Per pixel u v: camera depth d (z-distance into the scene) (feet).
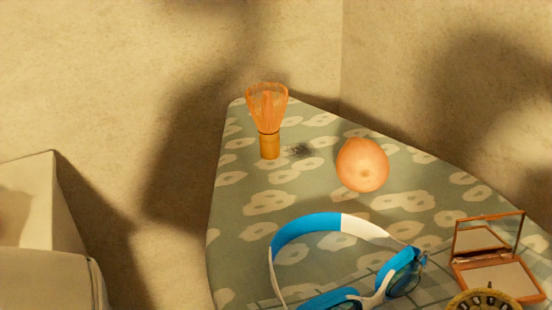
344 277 1.493
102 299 0.590
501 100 1.897
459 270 1.452
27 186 2.310
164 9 2.496
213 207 1.829
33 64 2.349
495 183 2.061
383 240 1.550
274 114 1.908
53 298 0.527
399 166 2.006
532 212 1.881
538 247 1.555
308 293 1.445
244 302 1.428
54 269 0.577
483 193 1.825
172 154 3.029
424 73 2.354
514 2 1.684
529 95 1.745
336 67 3.194
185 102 2.865
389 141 2.179
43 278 0.551
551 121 1.674
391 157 2.067
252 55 2.880
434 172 1.959
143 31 2.514
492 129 1.994
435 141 2.419
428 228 1.671
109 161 2.861
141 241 3.313
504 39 1.788
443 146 2.365
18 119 2.470
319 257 1.577
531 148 1.804
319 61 3.109
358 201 1.819
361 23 2.797
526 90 1.752
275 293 1.454
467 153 2.198
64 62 2.417
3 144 2.505
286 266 1.549
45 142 2.612
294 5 2.807
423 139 2.518
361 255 1.576
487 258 1.512
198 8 2.573
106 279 3.369
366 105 3.016
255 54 2.885
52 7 2.238
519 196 1.934
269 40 2.871
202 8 2.583
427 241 1.616
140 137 2.864
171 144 2.985
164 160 3.028
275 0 2.739
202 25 2.639
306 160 2.072
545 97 1.672
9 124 2.461
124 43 2.505
